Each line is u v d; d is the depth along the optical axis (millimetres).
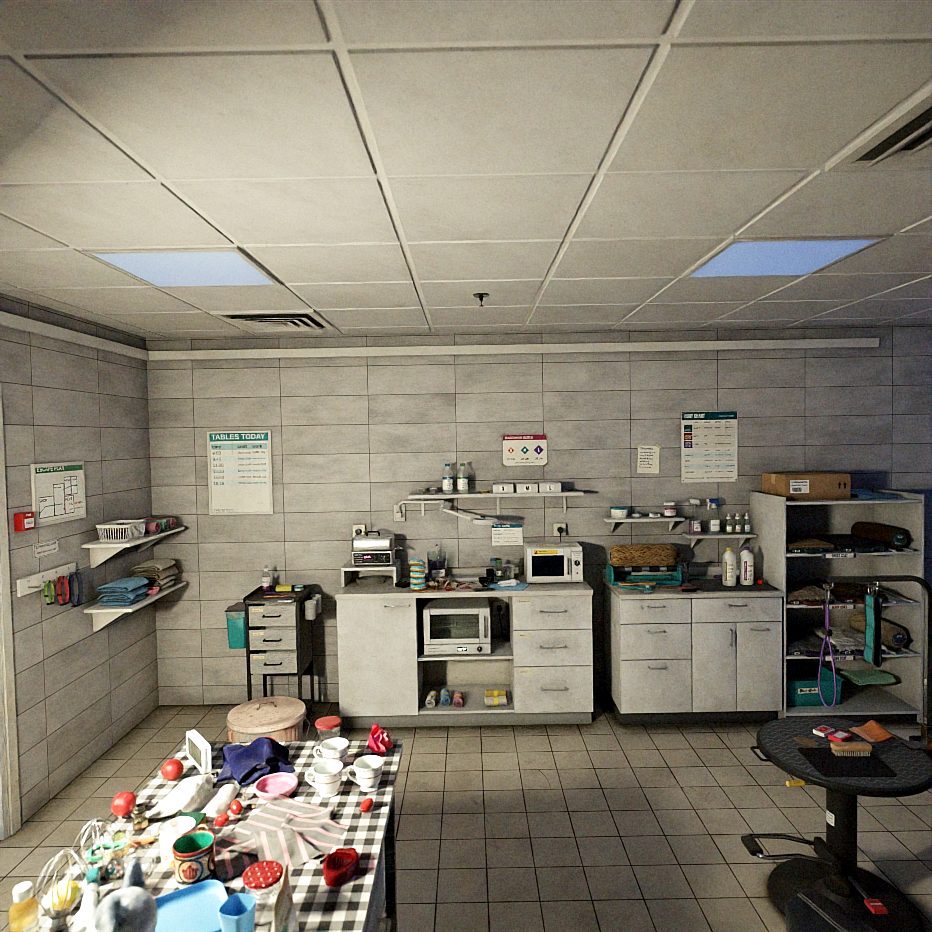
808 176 1867
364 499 4532
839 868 2454
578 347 4463
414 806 3273
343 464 4523
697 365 4500
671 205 2064
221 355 4463
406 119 1477
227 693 4581
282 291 3152
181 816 1754
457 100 1398
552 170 1775
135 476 4317
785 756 2454
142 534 3955
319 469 4524
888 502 4042
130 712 4200
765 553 4299
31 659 3266
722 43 1219
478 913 2529
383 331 4376
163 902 1461
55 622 3459
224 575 4550
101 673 3880
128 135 1529
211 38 1168
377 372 4500
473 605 4197
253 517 4536
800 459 4524
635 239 2420
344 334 4490
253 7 1086
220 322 3938
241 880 1545
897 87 1377
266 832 1696
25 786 3205
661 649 4055
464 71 1288
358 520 4537
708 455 4516
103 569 3921
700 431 4510
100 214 2051
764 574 4319
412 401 4507
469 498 4532
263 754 2077
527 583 4248
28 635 3247
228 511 4521
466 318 3954
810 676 4472
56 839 3053
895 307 3852
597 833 3024
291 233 2273
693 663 4059
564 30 1163
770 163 1755
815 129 1562
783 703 4088
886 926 2378
